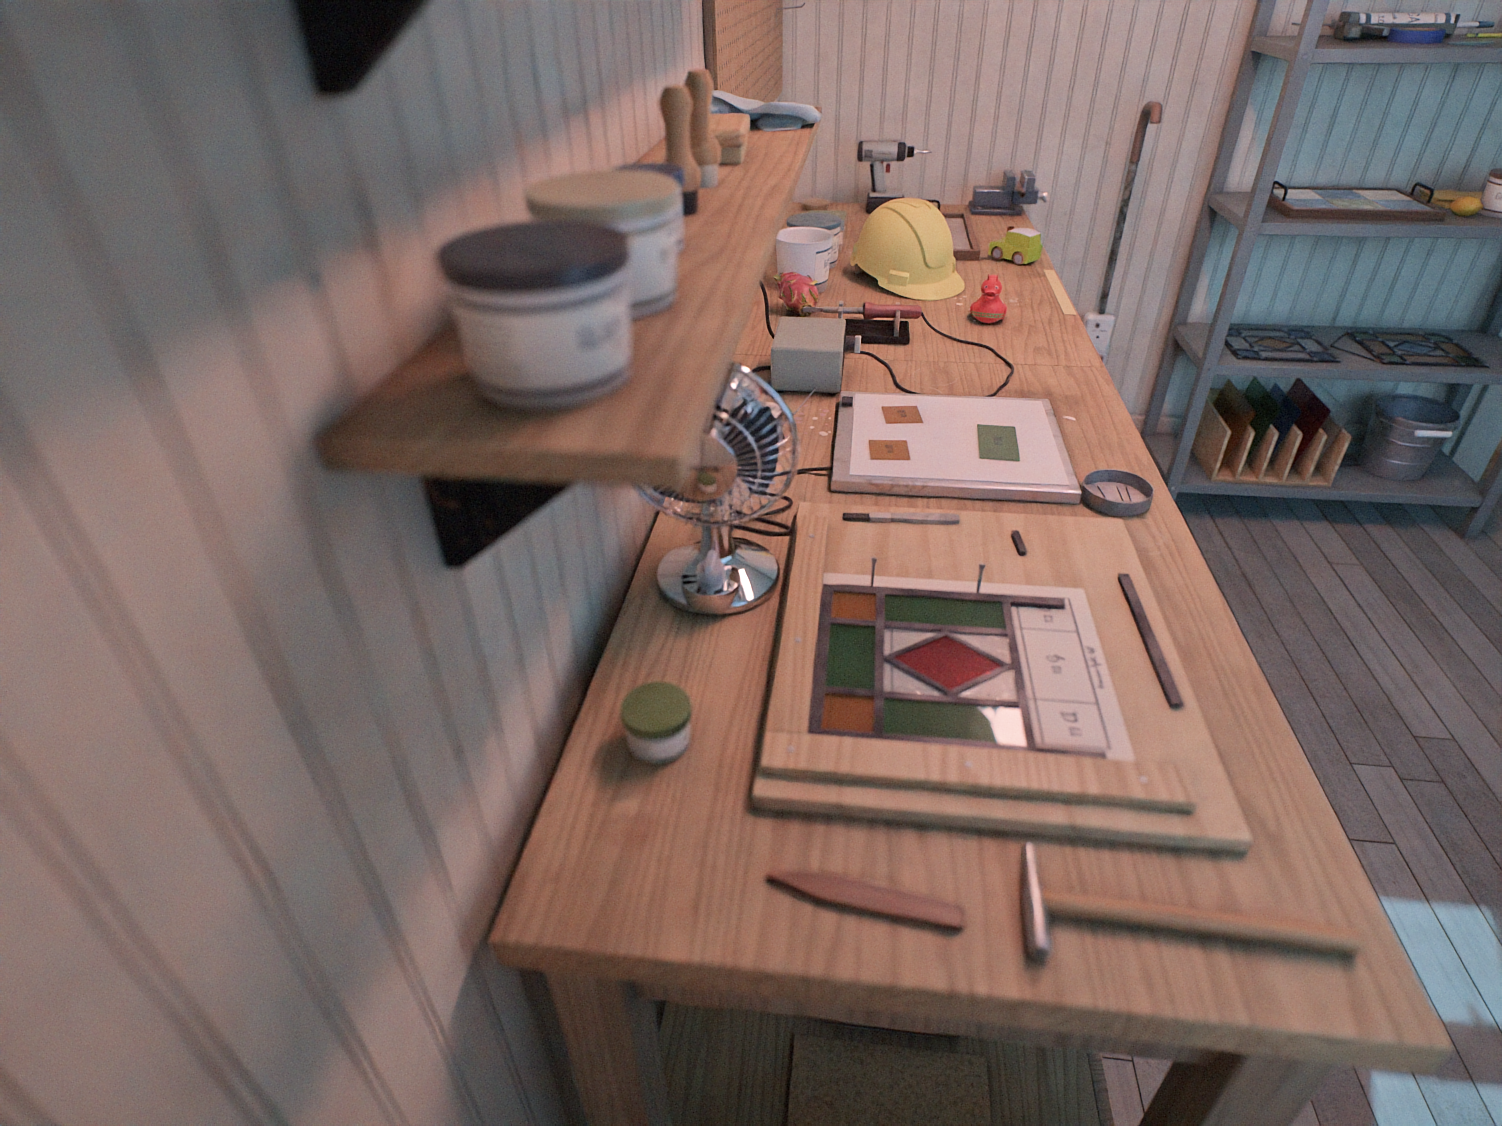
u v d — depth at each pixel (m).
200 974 0.406
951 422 1.352
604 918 0.694
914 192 2.606
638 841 0.753
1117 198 2.546
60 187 0.312
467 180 0.624
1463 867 1.702
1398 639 2.254
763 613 1.008
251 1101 0.448
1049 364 1.586
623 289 0.485
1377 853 1.731
